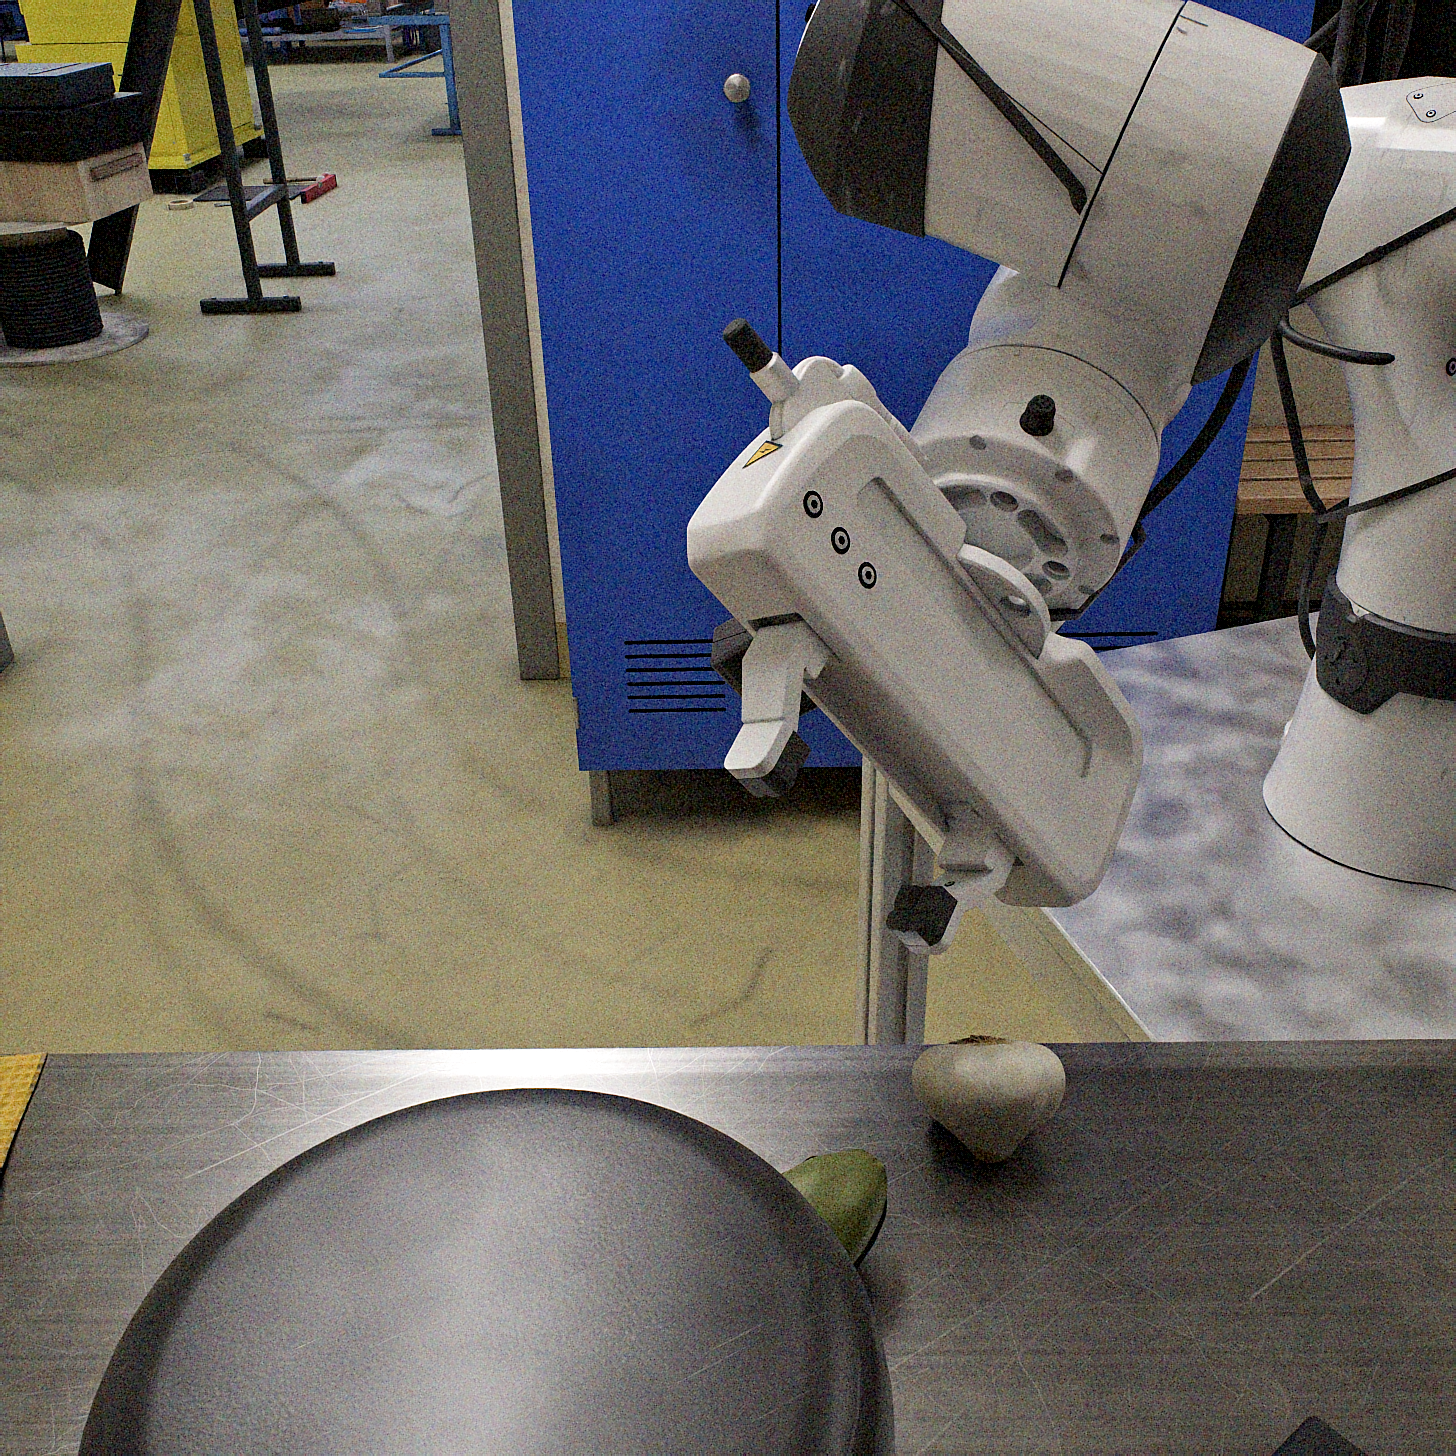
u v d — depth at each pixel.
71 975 1.995
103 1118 0.512
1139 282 0.483
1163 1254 0.451
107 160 4.361
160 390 4.221
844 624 0.449
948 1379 0.417
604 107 1.715
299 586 3.051
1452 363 0.708
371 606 2.960
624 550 1.997
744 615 0.460
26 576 3.131
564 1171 0.140
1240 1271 0.445
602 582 2.021
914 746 0.494
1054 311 0.518
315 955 2.018
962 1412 0.408
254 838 2.265
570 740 2.491
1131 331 0.511
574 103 1.714
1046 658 0.514
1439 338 0.700
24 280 4.460
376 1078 0.526
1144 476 0.523
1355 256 0.702
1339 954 0.749
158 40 4.797
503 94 2.178
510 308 2.337
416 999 1.935
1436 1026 0.702
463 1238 0.134
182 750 2.496
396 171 7.101
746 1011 1.898
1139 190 0.461
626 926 2.055
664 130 1.727
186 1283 0.131
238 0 7.717
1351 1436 0.399
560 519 1.976
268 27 10.861
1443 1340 0.423
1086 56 0.456
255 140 7.514
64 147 4.175
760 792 0.447
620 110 1.717
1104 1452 0.397
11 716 2.613
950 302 1.823
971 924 2.038
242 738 2.525
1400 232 0.683
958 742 0.481
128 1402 0.121
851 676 0.476
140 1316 0.130
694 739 2.146
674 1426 0.117
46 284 4.489
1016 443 0.495
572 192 1.764
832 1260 0.133
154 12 4.756
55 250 4.462
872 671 0.457
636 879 2.148
